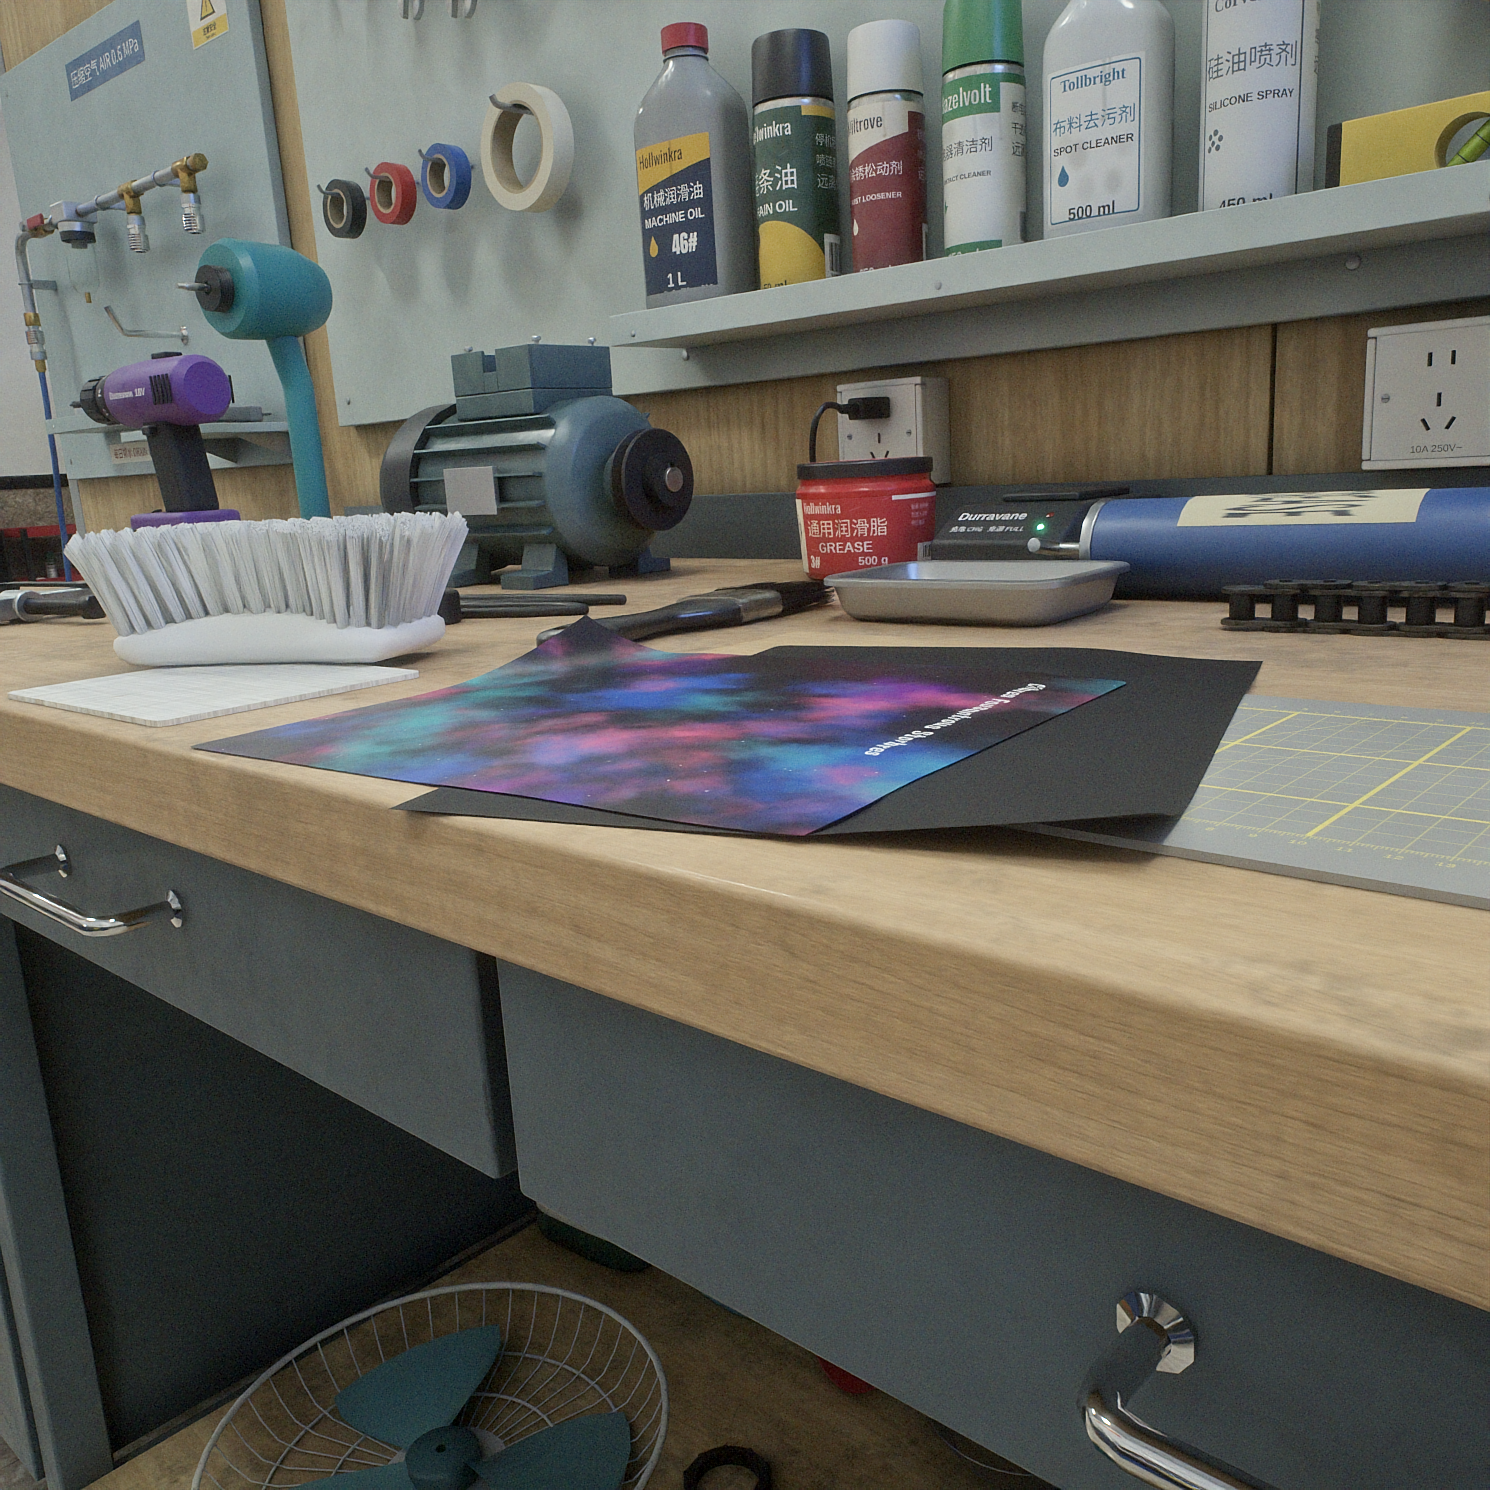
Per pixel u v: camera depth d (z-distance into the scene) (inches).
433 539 25.77
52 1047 39.94
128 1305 42.56
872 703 18.14
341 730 19.13
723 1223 15.37
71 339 84.43
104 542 25.84
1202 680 19.20
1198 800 12.93
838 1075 11.09
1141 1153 9.18
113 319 71.19
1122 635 24.45
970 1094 10.13
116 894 26.65
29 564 299.00
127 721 21.52
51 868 28.00
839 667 21.33
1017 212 36.09
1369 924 9.77
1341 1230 8.30
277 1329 46.66
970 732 16.31
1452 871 10.51
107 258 78.65
